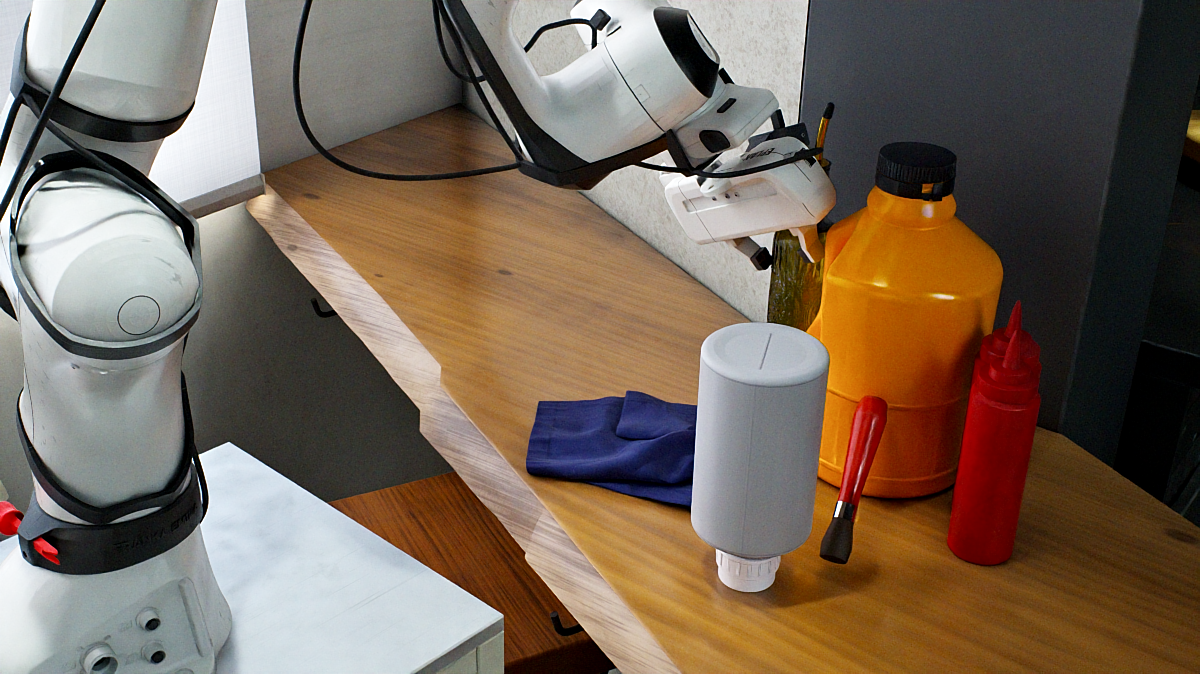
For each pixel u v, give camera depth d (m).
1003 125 1.322
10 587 1.023
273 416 2.135
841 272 1.212
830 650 1.093
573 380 1.465
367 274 1.684
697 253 1.691
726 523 1.101
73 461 0.984
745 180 1.284
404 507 1.657
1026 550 1.217
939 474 1.276
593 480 1.294
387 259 1.724
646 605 1.137
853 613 1.134
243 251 1.990
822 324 1.243
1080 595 1.162
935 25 1.326
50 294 0.865
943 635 1.112
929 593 1.160
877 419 1.208
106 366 0.896
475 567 1.557
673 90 1.181
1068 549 1.220
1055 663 1.086
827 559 1.181
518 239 1.788
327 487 2.285
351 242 1.767
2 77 1.537
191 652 1.076
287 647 1.109
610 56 1.192
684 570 1.179
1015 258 1.363
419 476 2.479
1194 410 1.778
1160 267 1.784
